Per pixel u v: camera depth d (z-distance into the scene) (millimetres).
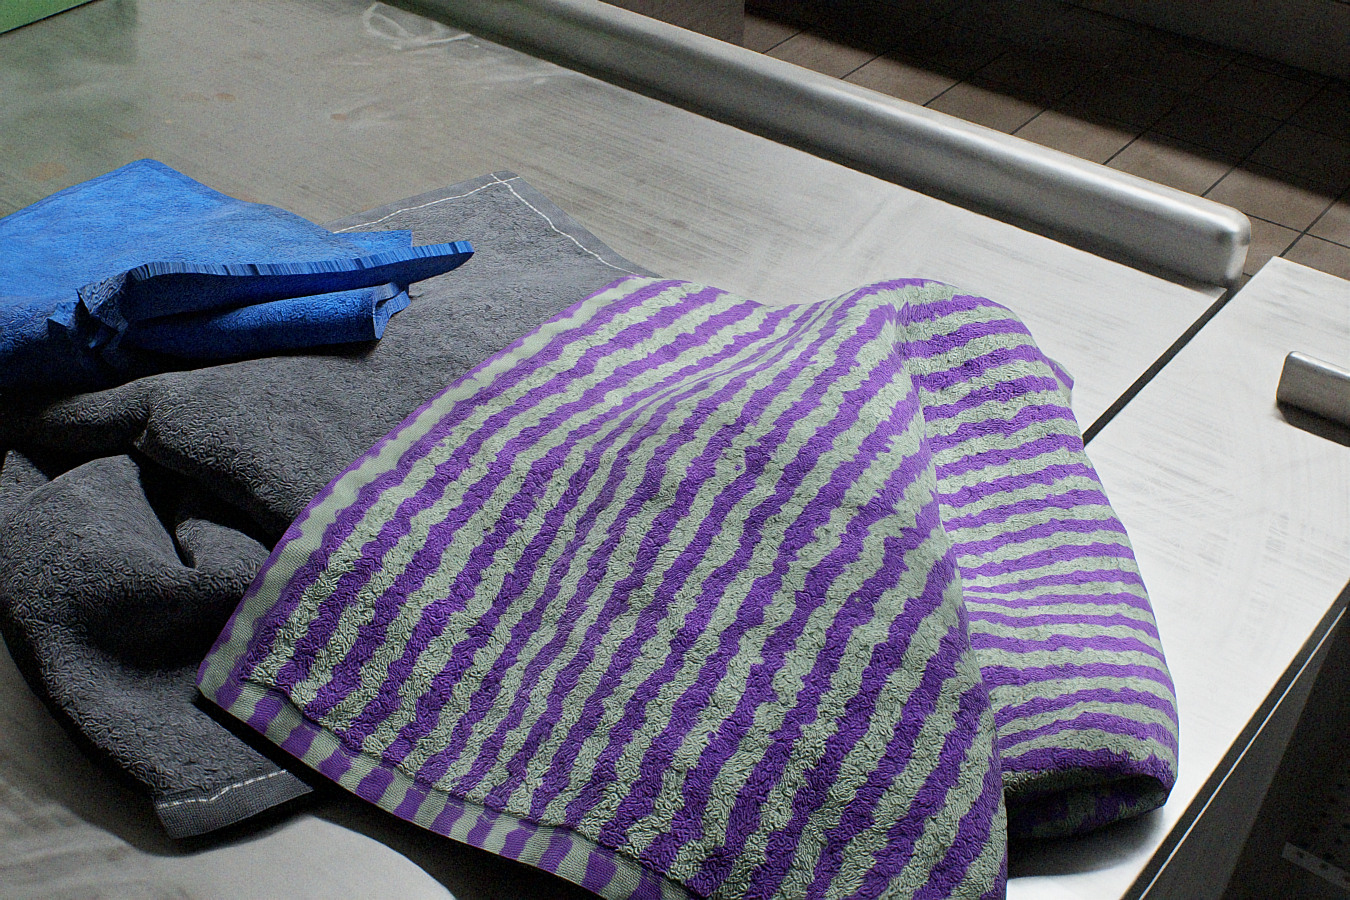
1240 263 586
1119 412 528
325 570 416
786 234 612
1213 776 414
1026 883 385
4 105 689
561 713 390
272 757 404
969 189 631
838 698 376
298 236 583
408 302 525
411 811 391
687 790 366
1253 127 2565
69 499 429
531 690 400
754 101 675
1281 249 2283
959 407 507
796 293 581
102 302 461
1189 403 532
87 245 583
